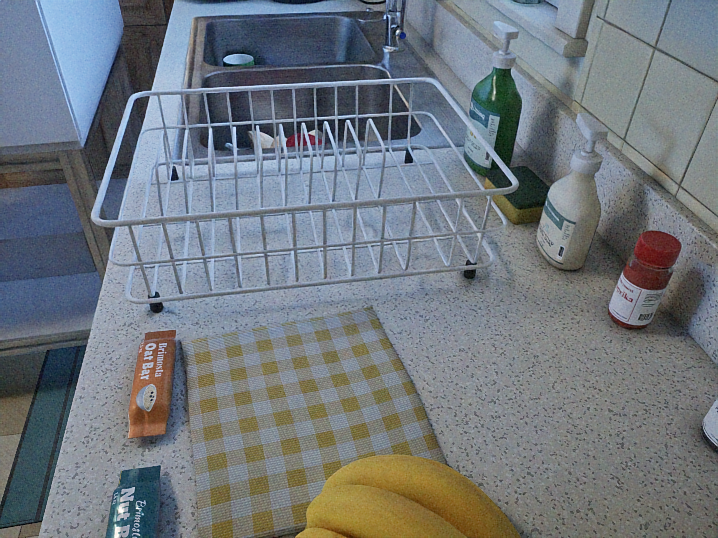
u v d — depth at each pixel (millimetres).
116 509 411
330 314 605
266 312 606
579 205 622
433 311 612
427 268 670
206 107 778
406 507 345
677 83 595
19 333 1511
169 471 458
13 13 1032
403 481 376
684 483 458
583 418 506
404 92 1092
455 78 1163
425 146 912
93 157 2312
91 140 1335
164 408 485
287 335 575
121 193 2074
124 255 679
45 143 1193
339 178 833
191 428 486
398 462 387
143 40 2075
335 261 677
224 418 495
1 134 1157
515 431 494
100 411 502
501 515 399
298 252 657
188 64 1187
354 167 860
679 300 599
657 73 623
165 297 585
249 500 436
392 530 336
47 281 1680
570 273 668
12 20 1038
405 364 552
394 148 865
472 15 1114
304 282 608
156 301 583
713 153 558
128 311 603
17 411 1601
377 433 487
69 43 1190
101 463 462
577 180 624
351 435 485
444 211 725
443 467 420
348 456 469
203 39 1325
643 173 654
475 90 811
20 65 1087
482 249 702
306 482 449
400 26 1198
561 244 650
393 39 1262
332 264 673
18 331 1517
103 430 487
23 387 1668
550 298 632
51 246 1635
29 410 1598
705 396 528
